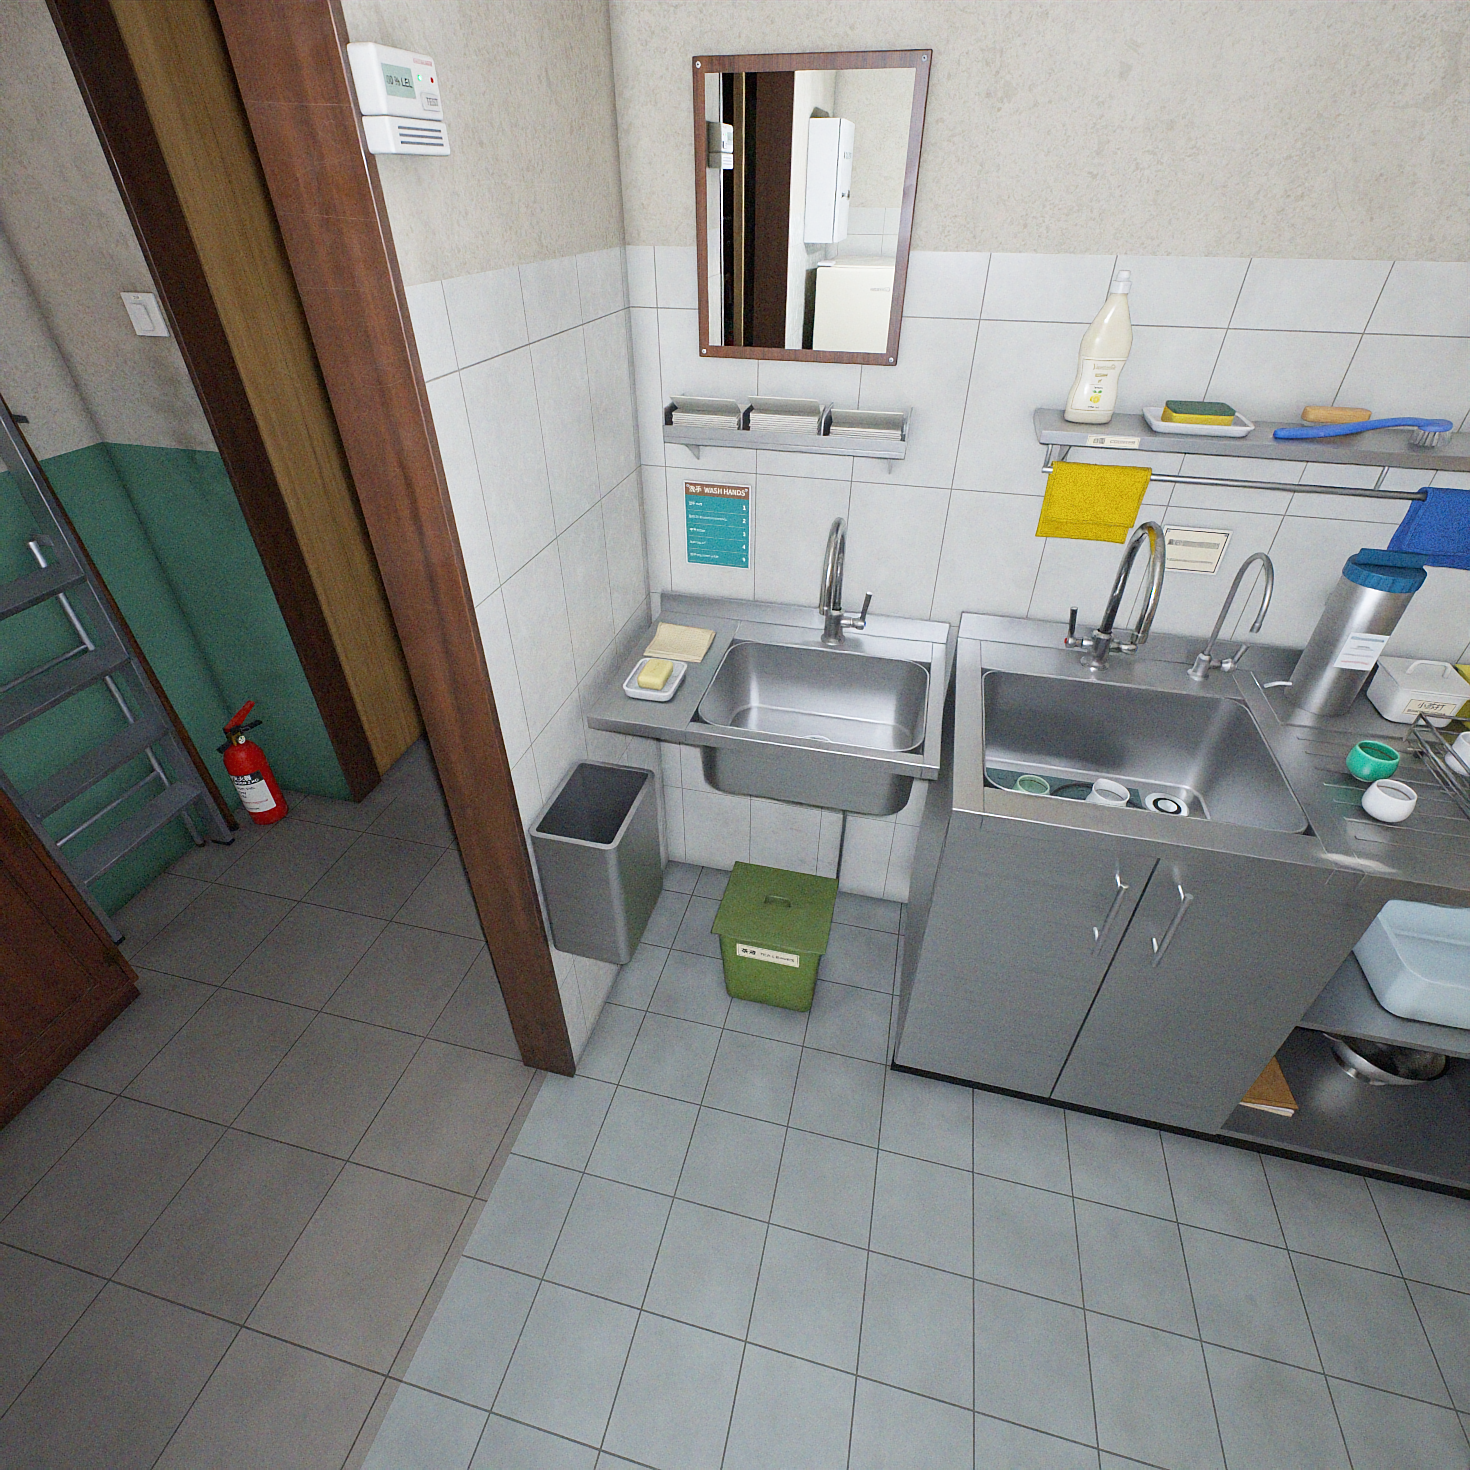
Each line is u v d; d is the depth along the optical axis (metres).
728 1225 1.536
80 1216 1.547
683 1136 1.678
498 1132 1.685
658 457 1.635
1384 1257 1.492
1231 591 1.451
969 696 1.500
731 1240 1.514
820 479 1.579
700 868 2.331
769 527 1.665
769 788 1.523
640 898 1.517
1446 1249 1.504
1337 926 1.194
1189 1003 1.365
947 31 1.150
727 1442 1.272
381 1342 1.380
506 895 1.439
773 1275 1.466
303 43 0.732
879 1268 1.475
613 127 1.303
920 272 1.332
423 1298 1.434
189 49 1.677
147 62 1.595
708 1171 1.619
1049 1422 1.293
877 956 2.068
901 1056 1.663
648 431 1.608
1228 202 1.183
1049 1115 1.718
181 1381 1.335
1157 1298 1.437
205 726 2.385
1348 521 1.392
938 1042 1.604
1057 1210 1.559
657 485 1.672
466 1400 1.315
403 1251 1.497
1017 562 1.579
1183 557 1.489
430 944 2.098
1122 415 1.364
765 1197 1.578
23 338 1.768
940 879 1.339
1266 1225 1.537
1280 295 1.232
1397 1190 1.591
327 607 2.310
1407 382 1.257
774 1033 1.881
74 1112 1.719
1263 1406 1.310
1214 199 1.185
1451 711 1.389
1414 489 1.339
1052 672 1.573
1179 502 1.441
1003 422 1.436
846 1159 1.640
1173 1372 1.348
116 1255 1.491
